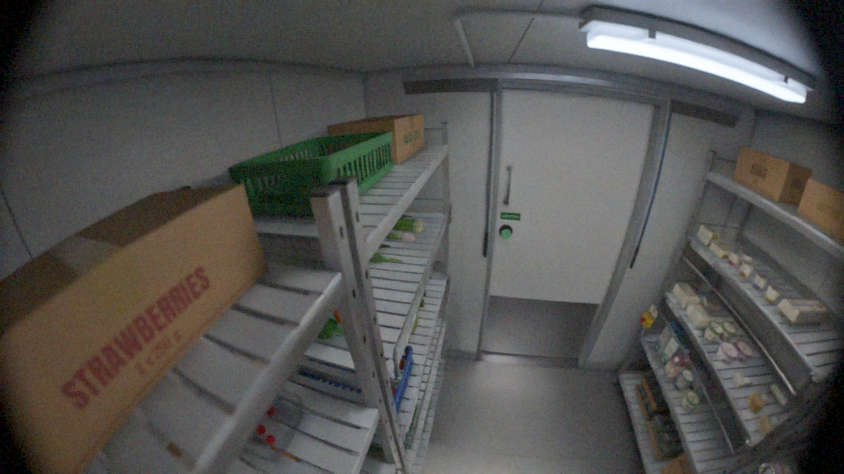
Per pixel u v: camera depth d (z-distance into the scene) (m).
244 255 0.314
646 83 0.955
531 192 1.487
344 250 0.359
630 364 1.739
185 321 0.225
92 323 0.128
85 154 0.274
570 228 1.514
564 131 1.277
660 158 1.089
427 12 0.460
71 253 0.162
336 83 1.099
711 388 0.966
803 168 0.439
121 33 0.207
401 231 1.279
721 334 0.823
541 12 0.394
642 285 1.438
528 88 1.156
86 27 0.147
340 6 0.385
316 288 0.324
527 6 0.398
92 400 0.117
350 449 0.448
